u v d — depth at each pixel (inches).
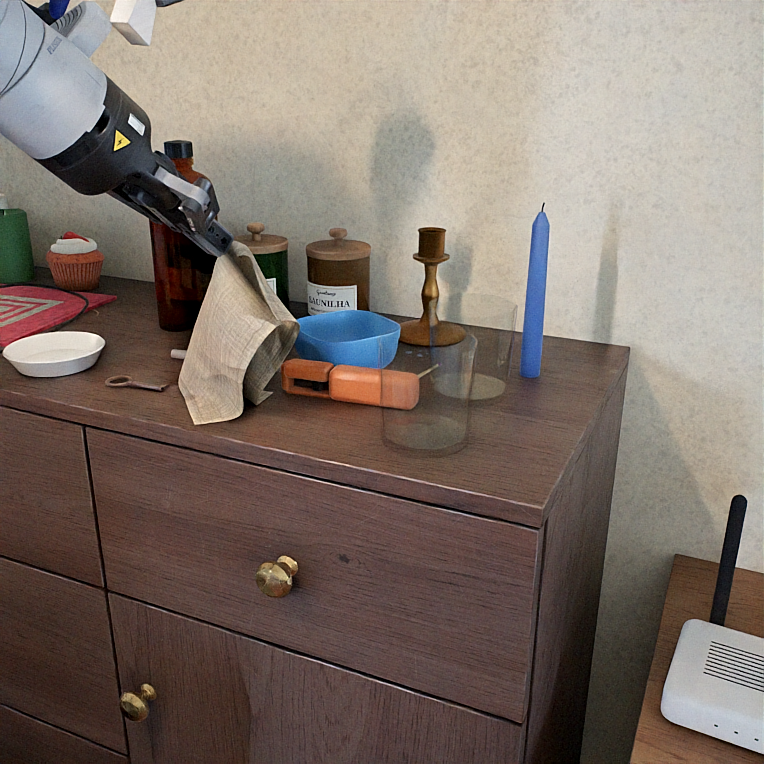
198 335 28.70
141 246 46.22
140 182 22.81
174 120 42.57
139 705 32.32
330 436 27.48
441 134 36.92
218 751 32.98
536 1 33.46
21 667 36.94
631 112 33.34
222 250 26.36
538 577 24.54
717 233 33.48
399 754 28.77
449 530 24.76
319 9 37.38
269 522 27.72
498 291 38.24
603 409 31.58
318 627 28.38
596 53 33.16
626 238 35.05
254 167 41.50
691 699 27.96
